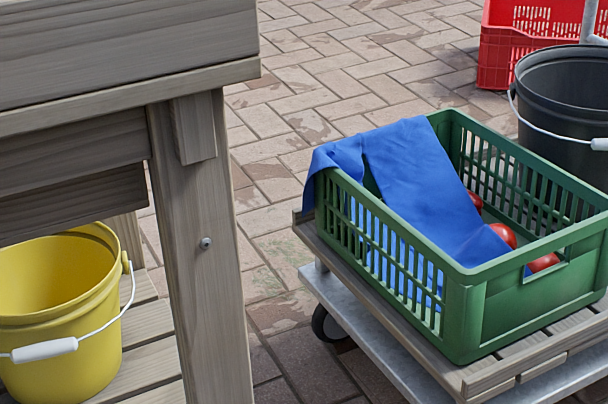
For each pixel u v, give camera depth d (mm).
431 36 2937
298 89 2587
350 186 1243
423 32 2971
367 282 1300
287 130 2349
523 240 1365
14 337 991
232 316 816
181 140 676
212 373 841
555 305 1182
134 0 590
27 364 1023
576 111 1270
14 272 1147
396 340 1320
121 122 674
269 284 1742
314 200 1376
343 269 1331
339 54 2830
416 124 1406
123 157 690
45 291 1184
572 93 1514
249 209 2000
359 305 1398
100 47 595
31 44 571
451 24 3032
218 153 717
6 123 590
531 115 1348
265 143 2290
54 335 1000
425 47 2855
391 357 1287
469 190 1384
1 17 554
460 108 2432
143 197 770
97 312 1032
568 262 1144
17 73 576
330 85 2605
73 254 1164
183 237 743
